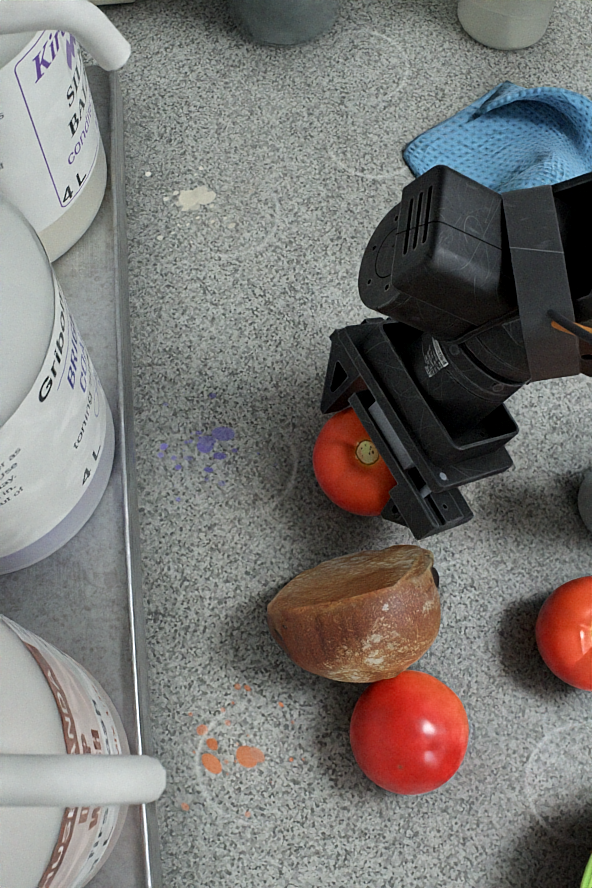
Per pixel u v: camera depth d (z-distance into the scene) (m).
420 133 0.724
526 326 0.412
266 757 0.571
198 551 0.611
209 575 0.606
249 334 0.663
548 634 0.553
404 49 0.751
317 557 0.613
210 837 0.554
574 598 0.551
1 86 0.468
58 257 0.632
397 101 0.733
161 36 0.747
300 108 0.728
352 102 0.731
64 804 0.195
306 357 0.659
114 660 0.547
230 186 0.702
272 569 0.609
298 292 0.675
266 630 0.596
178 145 0.712
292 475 0.630
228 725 0.576
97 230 0.640
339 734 0.577
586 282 0.439
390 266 0.455
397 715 0.520
